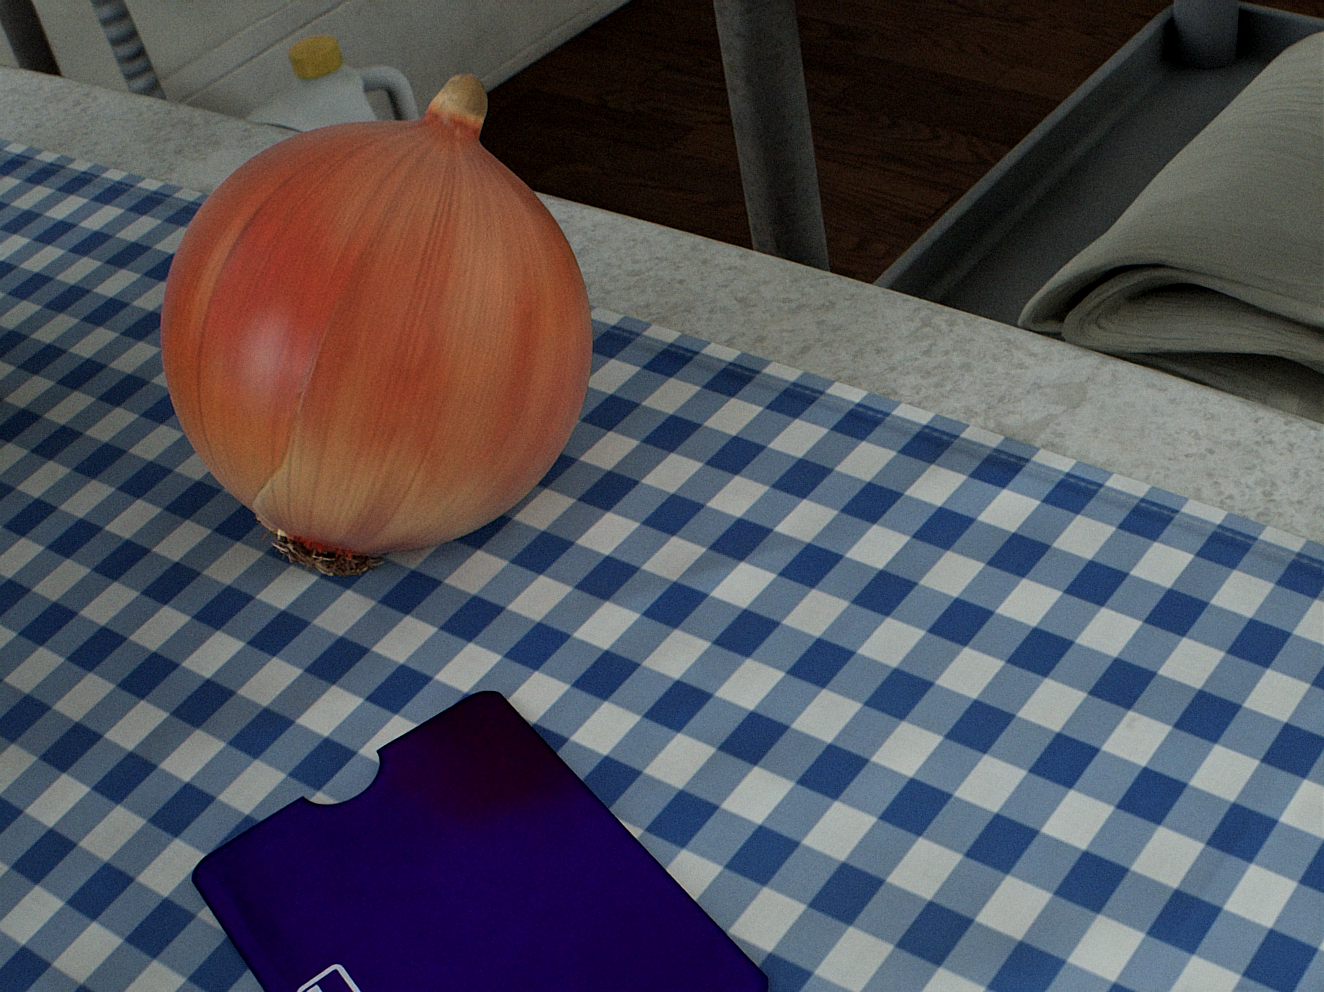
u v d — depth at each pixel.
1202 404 0.359
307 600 0.324
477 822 0.288
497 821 0.288
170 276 0.284
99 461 0.353
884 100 1.895
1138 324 0.662
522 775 0.295
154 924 0.277
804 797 0.293
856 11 2.039
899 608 0.320
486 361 0.287
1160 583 0.324
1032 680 0.309
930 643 0.315
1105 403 0.359
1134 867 0.284
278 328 0.271
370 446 0.283
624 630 0.317
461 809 0.290
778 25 0.552
